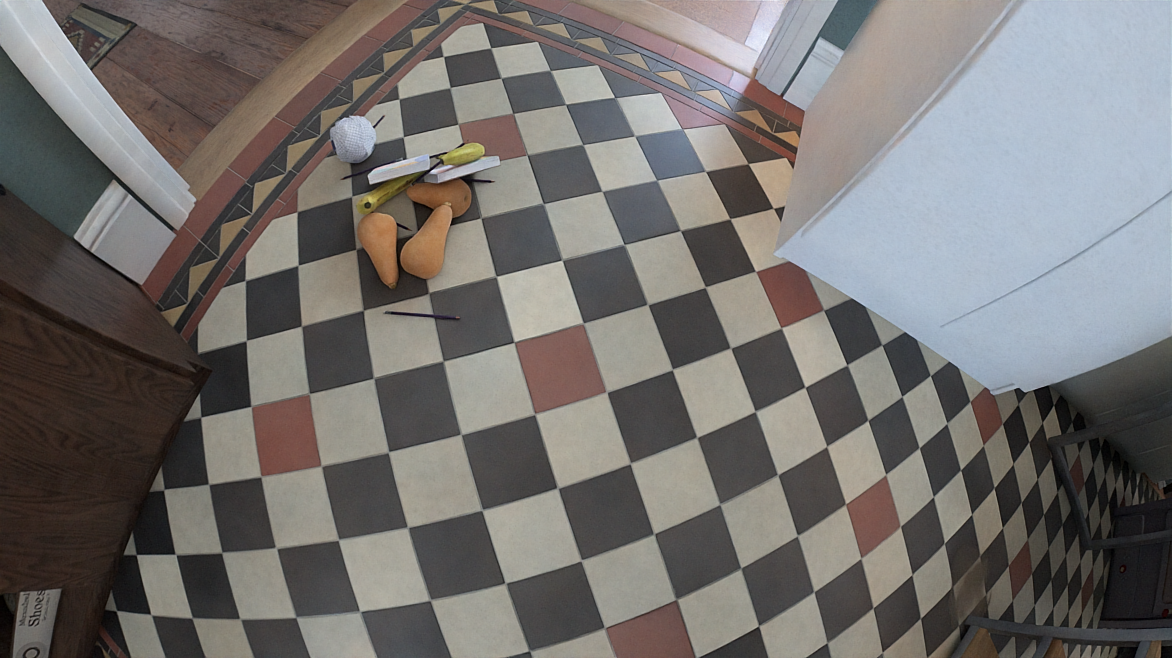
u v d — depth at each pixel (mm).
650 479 573
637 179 782
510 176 757
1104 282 311
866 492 578
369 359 603
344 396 576
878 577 514
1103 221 270
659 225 745
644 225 742
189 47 870
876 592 502
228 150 726
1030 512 551
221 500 479
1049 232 346
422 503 530
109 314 361
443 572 493
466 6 965
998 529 540
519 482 557
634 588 506
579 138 808
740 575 519
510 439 580
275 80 815
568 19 970
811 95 886
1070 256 339
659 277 705
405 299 648
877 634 467
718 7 1082
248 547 459
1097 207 269
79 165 394
